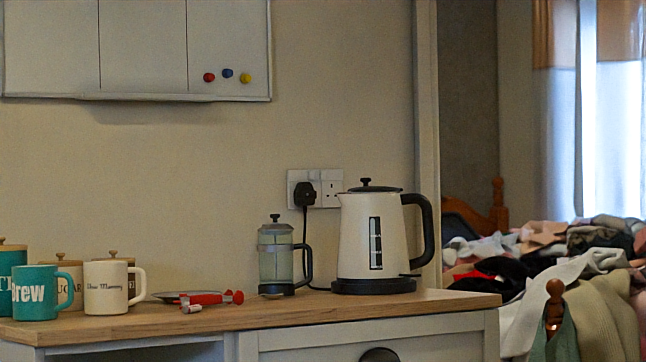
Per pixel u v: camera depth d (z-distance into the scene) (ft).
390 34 10.599
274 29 10.021
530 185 23.437
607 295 15.787
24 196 8.952
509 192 23.877
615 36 21.269
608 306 15.738
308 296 9.419
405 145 10.666
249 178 9.889
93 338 7.643
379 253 9.472
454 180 23.509
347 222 9.583
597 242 18.769
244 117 9.873
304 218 10.055
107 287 8.291
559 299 15.637
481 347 9.229
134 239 9.382
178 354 8.651
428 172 10.708
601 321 15.542
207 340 8.121
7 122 8.895
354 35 10.413
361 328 8.658
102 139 9.261
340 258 9.619
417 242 10.706
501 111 24.014
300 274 10.119
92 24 9.202
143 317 8.151
